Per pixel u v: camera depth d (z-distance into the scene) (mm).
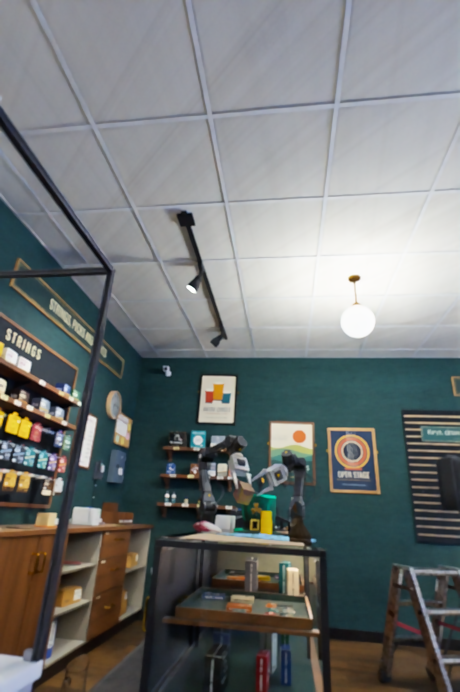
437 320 3962
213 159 2311
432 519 4157
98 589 3206
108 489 4313
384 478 4384
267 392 4932
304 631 1329
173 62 1824
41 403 2891
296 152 2237
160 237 2992
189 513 4511
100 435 4132
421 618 2649
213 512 2240
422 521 4161
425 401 4641
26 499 2918
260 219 2755
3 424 2684
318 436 4649
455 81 1836
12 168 2445
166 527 4486
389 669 2887
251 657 1771
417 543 4108
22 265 2895
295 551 1397
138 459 4823
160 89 1944
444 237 2826
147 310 4089
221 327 4258
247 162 2317
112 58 1822
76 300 3668
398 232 2803
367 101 1941
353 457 4500
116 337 4532
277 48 1747
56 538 975
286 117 2045
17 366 2588
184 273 3423
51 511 3265
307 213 2678
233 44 1741
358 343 4569
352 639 3861
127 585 4294
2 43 1788
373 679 2931
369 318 3081
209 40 1732
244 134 2148
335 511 4322
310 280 3422
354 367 4908
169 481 4667
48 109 2074
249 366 5094
